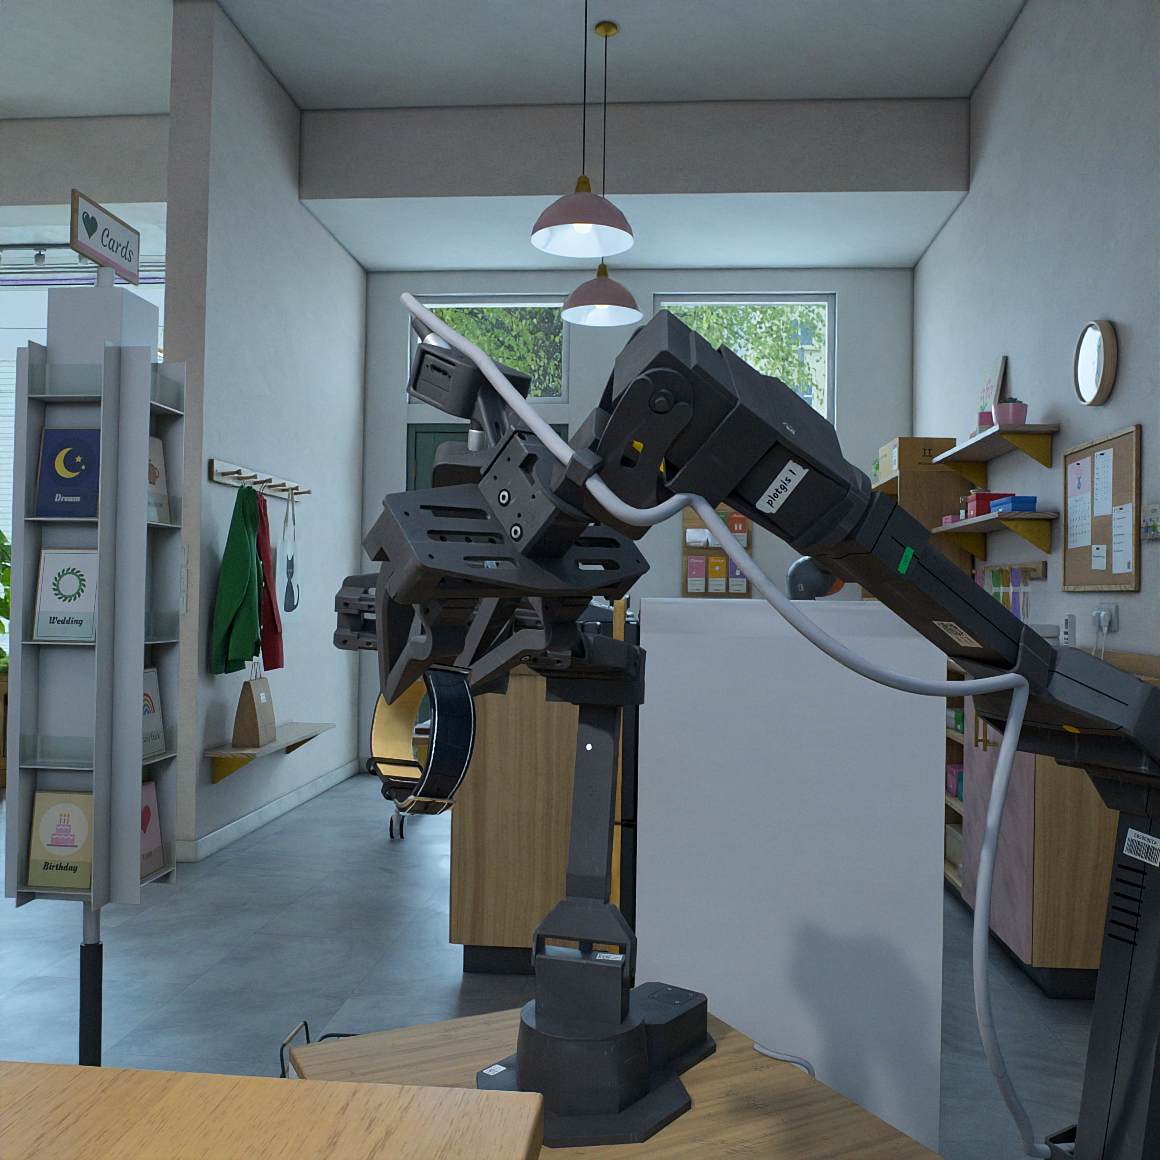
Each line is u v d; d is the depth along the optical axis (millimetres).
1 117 5603
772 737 1781
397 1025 2775
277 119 5181
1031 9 4306
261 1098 658
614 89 5225
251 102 4861
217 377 4559
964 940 3540
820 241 6016
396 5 4494
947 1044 2703
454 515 703
